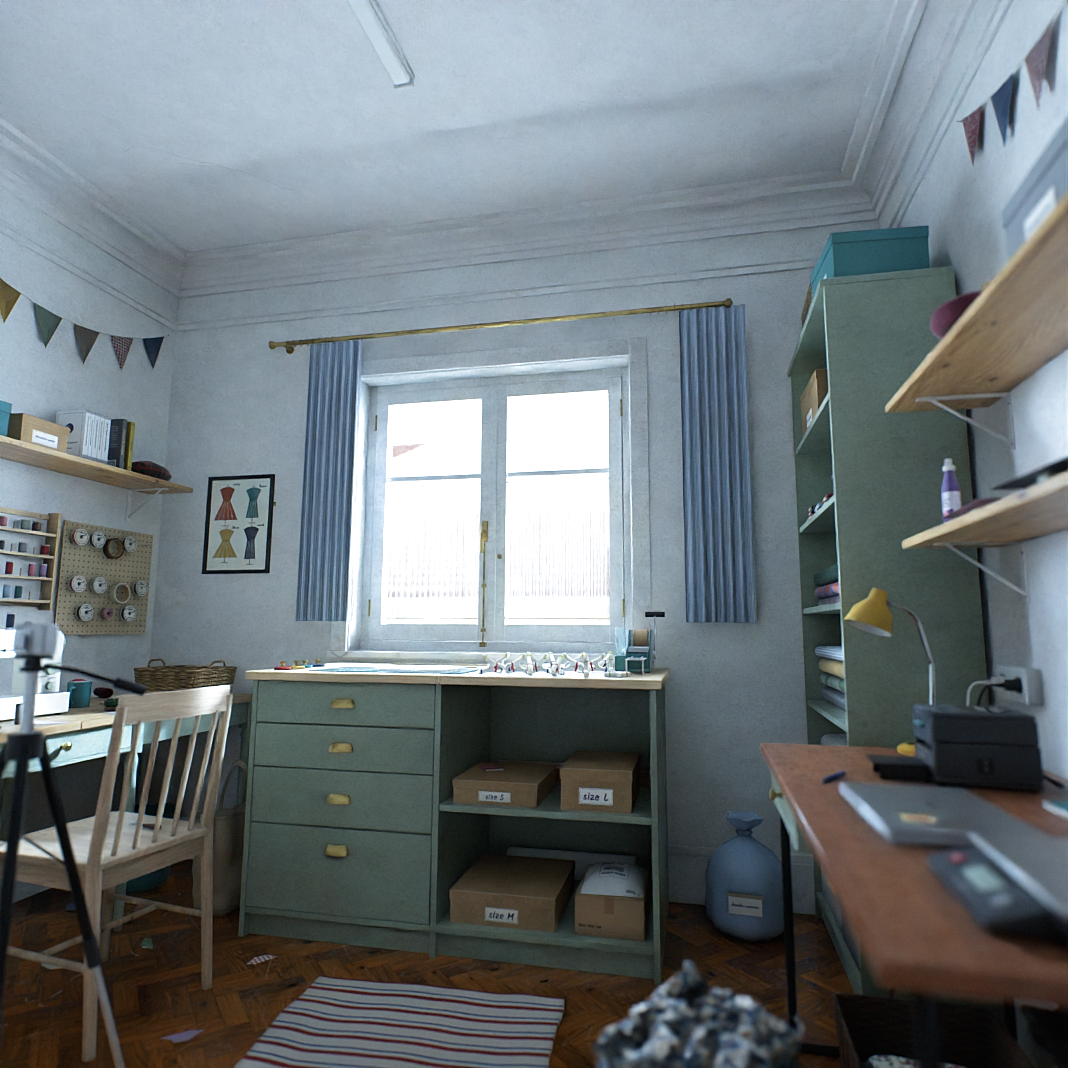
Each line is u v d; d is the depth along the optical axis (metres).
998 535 1.618
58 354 2.982
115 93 2.454
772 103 2.485
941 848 1.018
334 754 2.440
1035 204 1.160
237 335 3.577
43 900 2.735
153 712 1.928
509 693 2.942
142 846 1.951
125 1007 1.974
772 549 2.863
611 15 2.130
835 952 2.331
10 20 2.159
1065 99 1.485
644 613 2.926
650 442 3.034
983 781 1.400
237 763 2.866
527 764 2.639
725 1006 1.076
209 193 3.020
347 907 2.357
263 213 3.165
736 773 2.779
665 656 2.899
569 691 2.889
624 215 3.090
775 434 2.922
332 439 3.275
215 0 2.086
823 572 2.520
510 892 2.303
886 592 1.830
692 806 2.798
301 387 3.453
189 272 3.617
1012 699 1.734
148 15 2.139
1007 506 1.257
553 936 2.211
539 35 2.204
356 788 2.406
